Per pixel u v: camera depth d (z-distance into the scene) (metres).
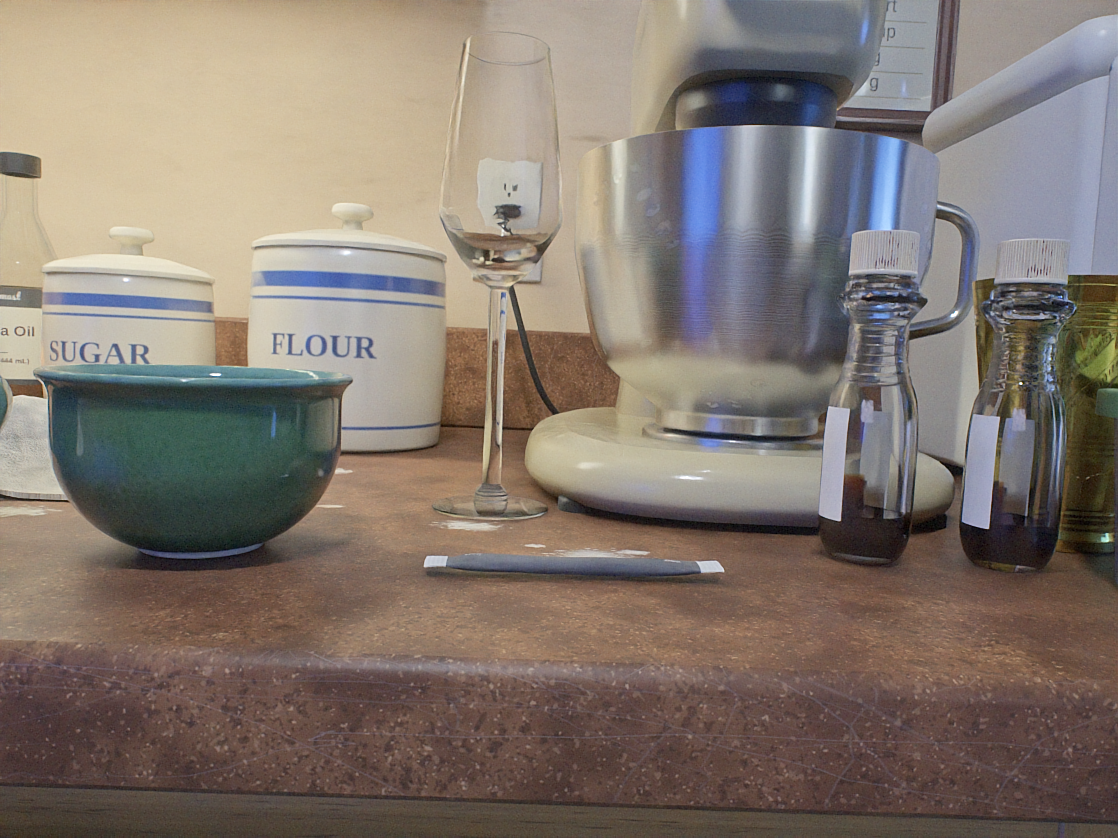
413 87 0.825
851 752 0.227
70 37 0.817
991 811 0.229
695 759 0.227
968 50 0.829
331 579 0.297
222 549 0.311
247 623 0.248
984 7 0.825
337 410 0.329
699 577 0.321
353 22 0.819
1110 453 0.380
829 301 0.400
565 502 0.436
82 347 0.622
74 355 0.623
